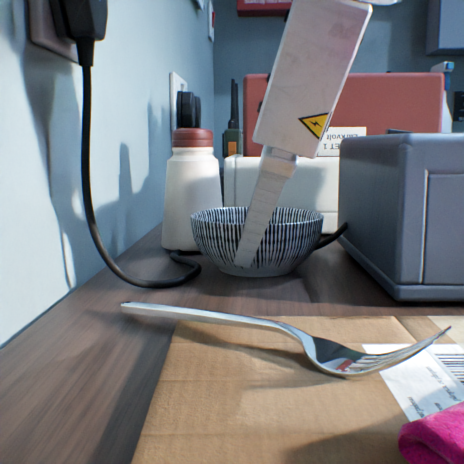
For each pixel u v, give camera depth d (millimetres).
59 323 309
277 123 301
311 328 285
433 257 327
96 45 446
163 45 756
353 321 296
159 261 472
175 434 182
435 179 320
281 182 330
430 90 576
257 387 217
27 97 314
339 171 514
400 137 325
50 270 349
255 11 1483
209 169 496
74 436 190
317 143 304
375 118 583
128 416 203
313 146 306
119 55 519
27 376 239
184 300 354
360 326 288
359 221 428
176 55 874
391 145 337
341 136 588
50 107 348
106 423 198
